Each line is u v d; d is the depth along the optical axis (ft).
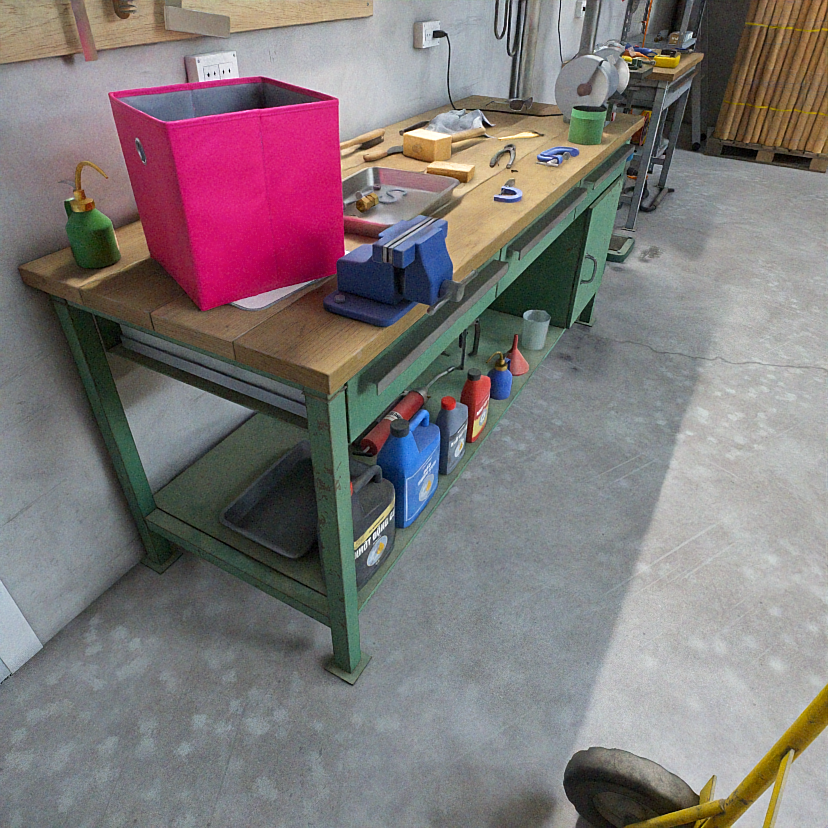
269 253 3.195
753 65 15.207
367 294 3.158
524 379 6.553
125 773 3.925
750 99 15.618
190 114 3.415
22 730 4.124
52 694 4.335
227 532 4.782
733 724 4.237
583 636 4.790
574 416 7.070
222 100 3.491
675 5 18.154
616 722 4.247
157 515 4.911
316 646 4.690
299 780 3.918
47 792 3.818
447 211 4.413
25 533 4.205
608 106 6.282
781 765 2.322
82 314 3.833
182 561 5.318
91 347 3.967
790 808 3.802
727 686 4.463
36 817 3.701
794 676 4.526
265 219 3.084
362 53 5.814
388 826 3.715
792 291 9.843
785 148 15.731
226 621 4.851
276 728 4.184
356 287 3.170
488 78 8.409
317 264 3.410
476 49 7.829
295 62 5.073
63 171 3.651
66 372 4.105
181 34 3.980
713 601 5.061
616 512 5.864
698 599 5.076
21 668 4.487
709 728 4.215
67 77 3.491
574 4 10.480
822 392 7.541
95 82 3.646
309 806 3.797
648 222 12.264
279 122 2.872
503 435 6.774
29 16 3.150
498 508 5.887
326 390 2.763
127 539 5.100
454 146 5.905
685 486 6.163
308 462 5.441
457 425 5.090
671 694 4.413
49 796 3.799
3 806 3.743
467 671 4.544
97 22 3.474
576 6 10.552
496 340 7.199
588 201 6.406
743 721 4.254
